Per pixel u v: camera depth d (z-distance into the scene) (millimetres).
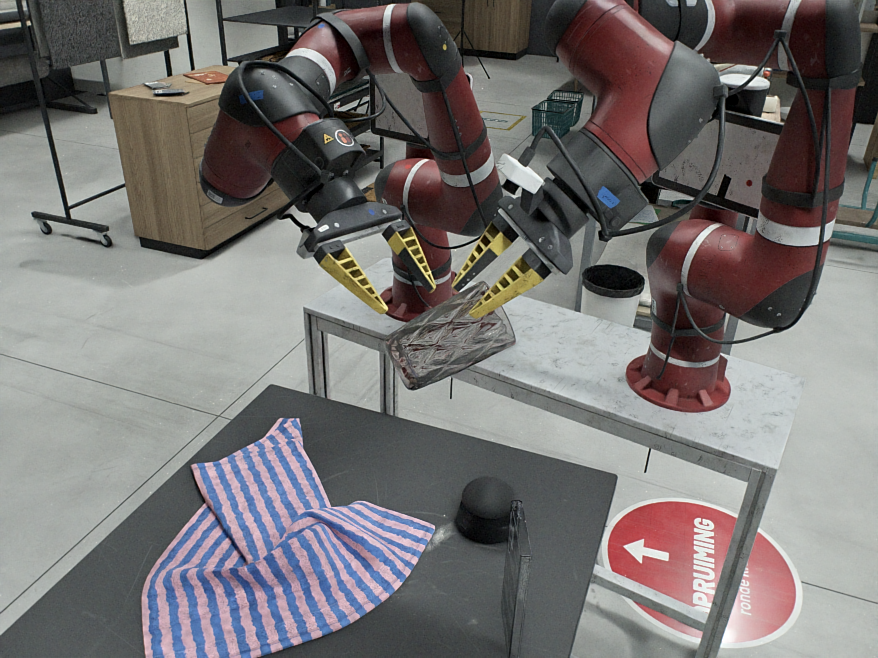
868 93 7153
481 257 802
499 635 849
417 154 1587
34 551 2253
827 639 2064
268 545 937
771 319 1183
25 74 6368
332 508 978
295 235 4447
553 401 1501
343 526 935
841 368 3315
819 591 2211
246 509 994
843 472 2691
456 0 9676
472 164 1343
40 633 833
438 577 920
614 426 1448
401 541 963
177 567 904
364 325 1701
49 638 828
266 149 825
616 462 2701
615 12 726
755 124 1212
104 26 4126
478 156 1339
